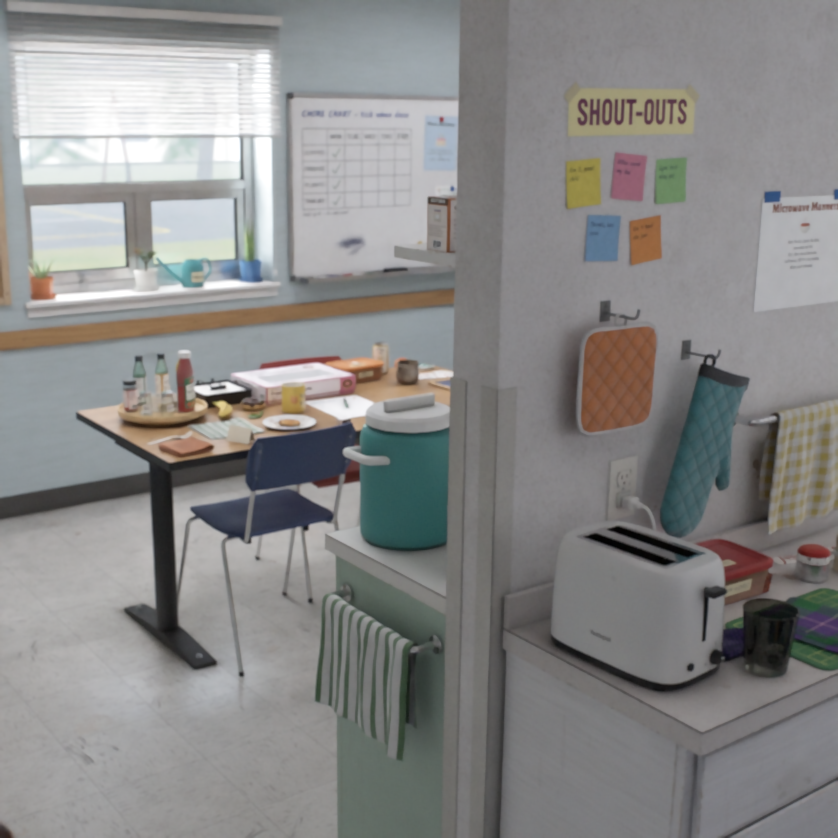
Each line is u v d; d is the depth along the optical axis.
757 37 2.115
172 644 3.964
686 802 1.758
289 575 4.641
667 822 1.784
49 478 5.330
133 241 5.532
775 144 2.206
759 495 2.350
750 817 1.839
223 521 3.918
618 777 1.859
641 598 1.796
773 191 2.228
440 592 2.181
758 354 2.306
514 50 1.796
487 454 1.961
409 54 5.994
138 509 5.388
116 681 3.754
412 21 5.964
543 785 2.016
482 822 2.120
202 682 3.756
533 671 1.995
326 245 5.928
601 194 1.967
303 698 3.663
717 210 2.147
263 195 5.763
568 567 1.907
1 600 4.362
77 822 2.999
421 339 6.421
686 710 1.754
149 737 3.419
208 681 3.764
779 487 2.320
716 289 2.191
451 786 2.185
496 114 1.829
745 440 2.338
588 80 1.897
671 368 2.162
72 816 3.025
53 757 3.302
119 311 5.363
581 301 1.991
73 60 4.981
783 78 2.181
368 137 5.941
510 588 2.033
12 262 5.029
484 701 2.064
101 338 5.322
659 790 1.788
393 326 6.292
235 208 5.819
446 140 6.228
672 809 1.771
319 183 5.829
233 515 3.980
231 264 5.860
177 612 4.060
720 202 2.147
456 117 6.236
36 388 5.208
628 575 1.811
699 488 2.164
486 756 2.083
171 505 3.954
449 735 2.167
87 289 5.440
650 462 2.182
